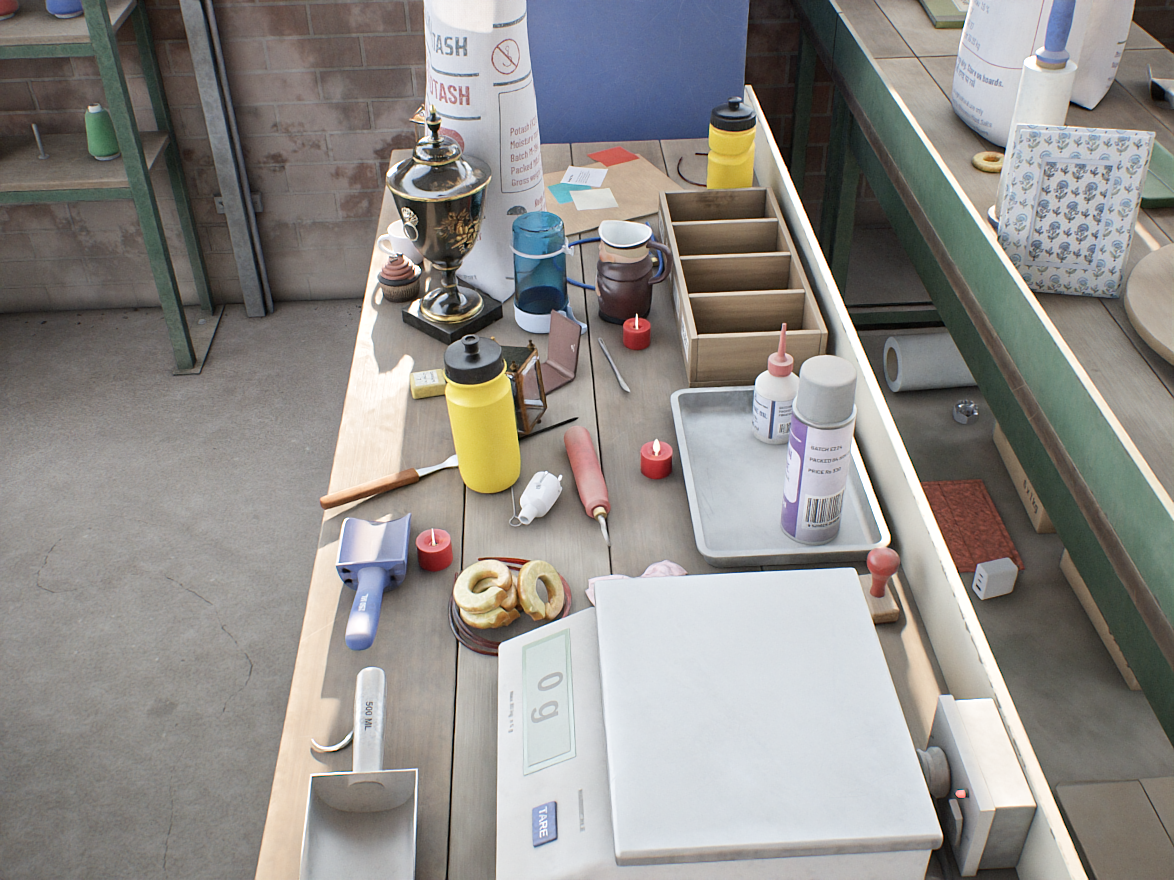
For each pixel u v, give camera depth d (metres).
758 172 2.083
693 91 2.260
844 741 1.001
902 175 2.096
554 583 1.272
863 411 1.455
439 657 1.227
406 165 1.601
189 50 3.001
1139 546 1.303
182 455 2.882
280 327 3.334
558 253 1.636
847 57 2.429
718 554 1.299
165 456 2.880
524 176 1.728
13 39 2.640
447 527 1.386
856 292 3.050
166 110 3.032
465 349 1.338
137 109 3.084
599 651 1.090
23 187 2.847
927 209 1.968
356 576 1.287
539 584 1.309
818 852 0.930
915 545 1.268
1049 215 1.728
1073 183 1.704
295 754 1.134
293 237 3.323
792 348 1.570
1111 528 1.368
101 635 2.418
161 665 2.351
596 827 0.972
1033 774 0.984
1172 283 1.703
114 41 2.678
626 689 1.050
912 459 2.509
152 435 2.948
